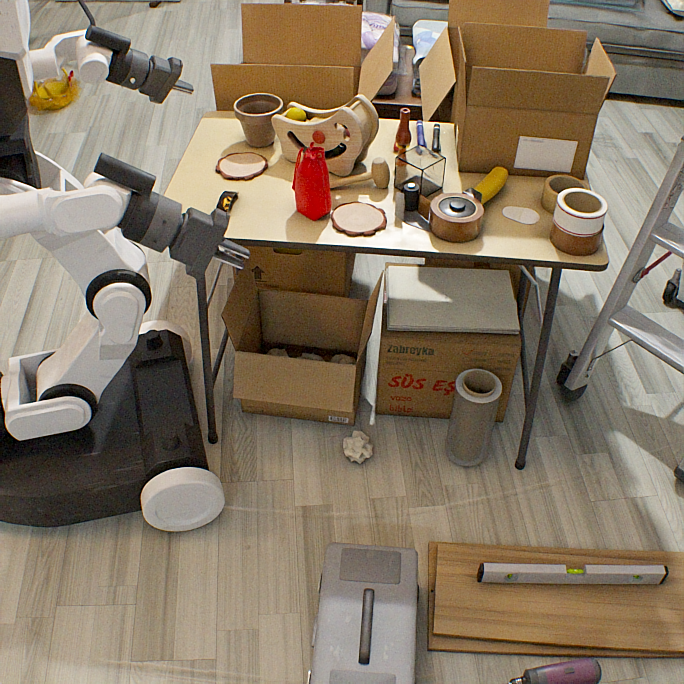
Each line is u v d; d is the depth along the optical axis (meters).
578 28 3.342
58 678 1.627
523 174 1.739
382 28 2.428
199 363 2.335
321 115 1.733
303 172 1.543
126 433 1.920
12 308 2.512
